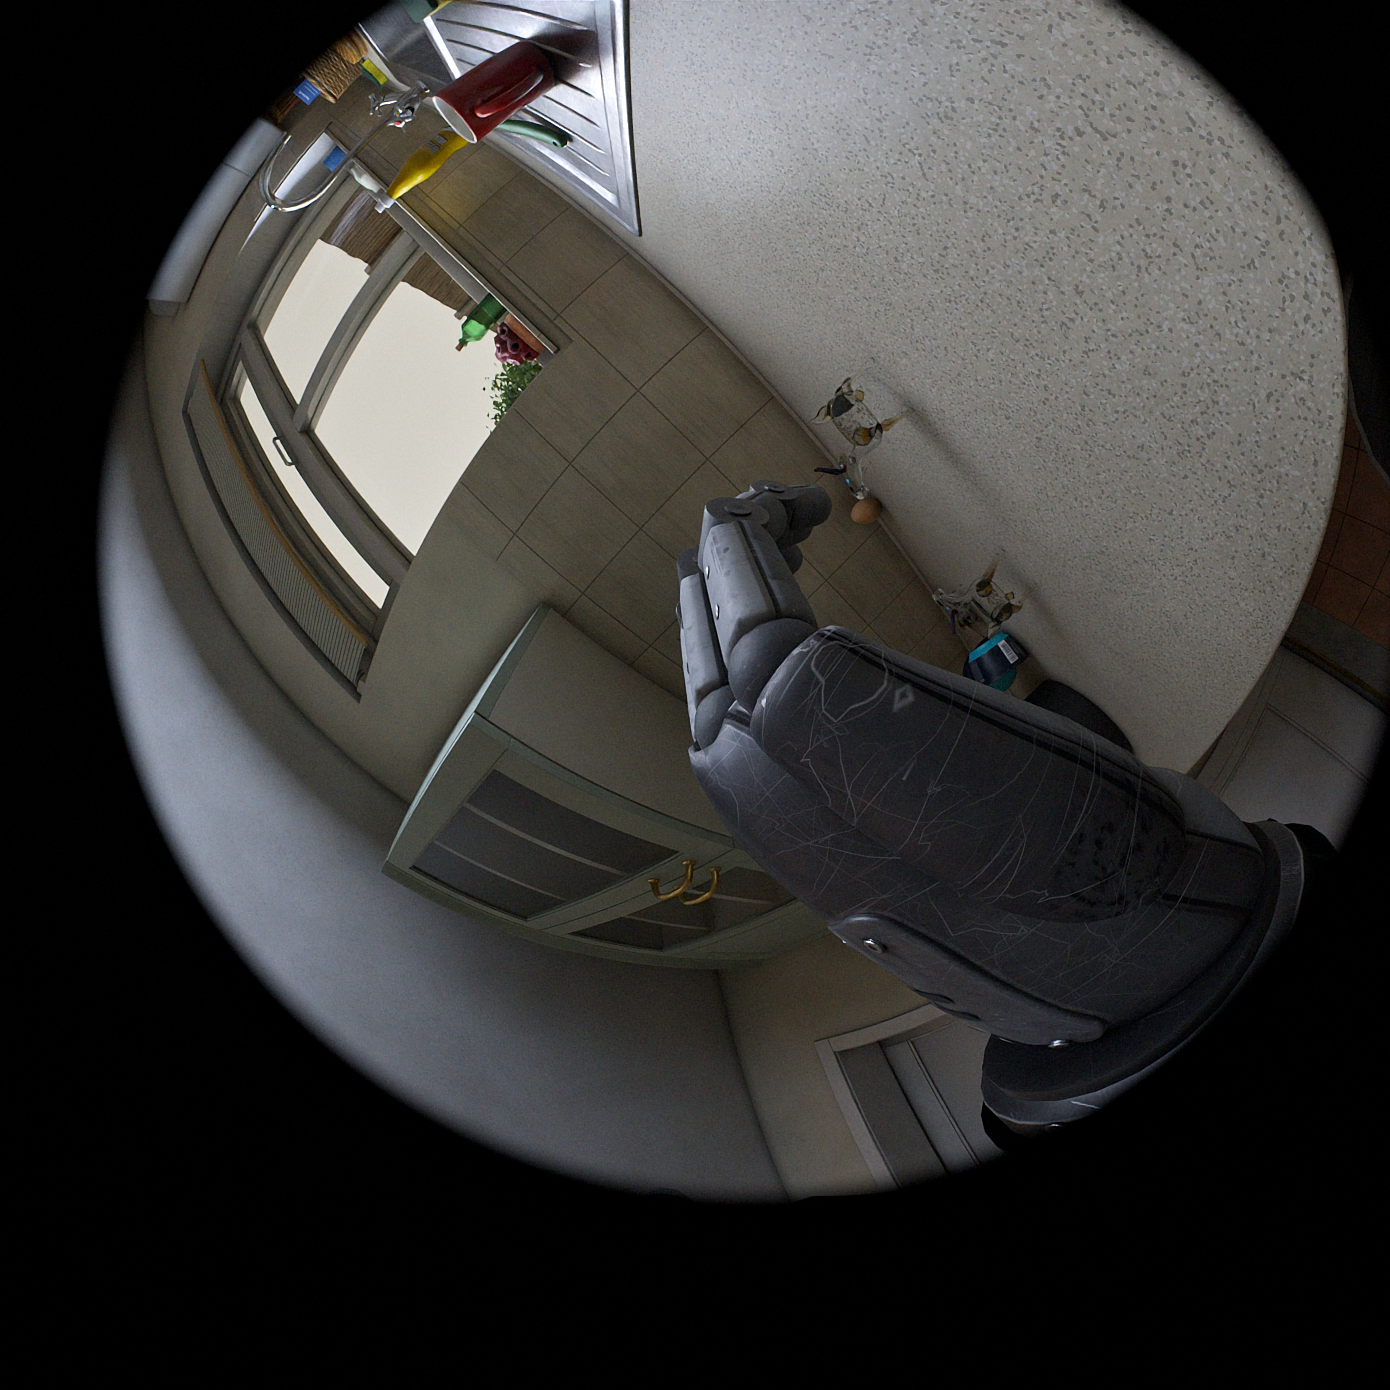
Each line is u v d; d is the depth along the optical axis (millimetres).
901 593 715
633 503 548
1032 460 205
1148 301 63
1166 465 103
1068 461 173
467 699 580
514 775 305
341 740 512
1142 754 268
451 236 331
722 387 526
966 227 109
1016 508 264
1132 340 82
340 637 479
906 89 58
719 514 61
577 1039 289
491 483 483
